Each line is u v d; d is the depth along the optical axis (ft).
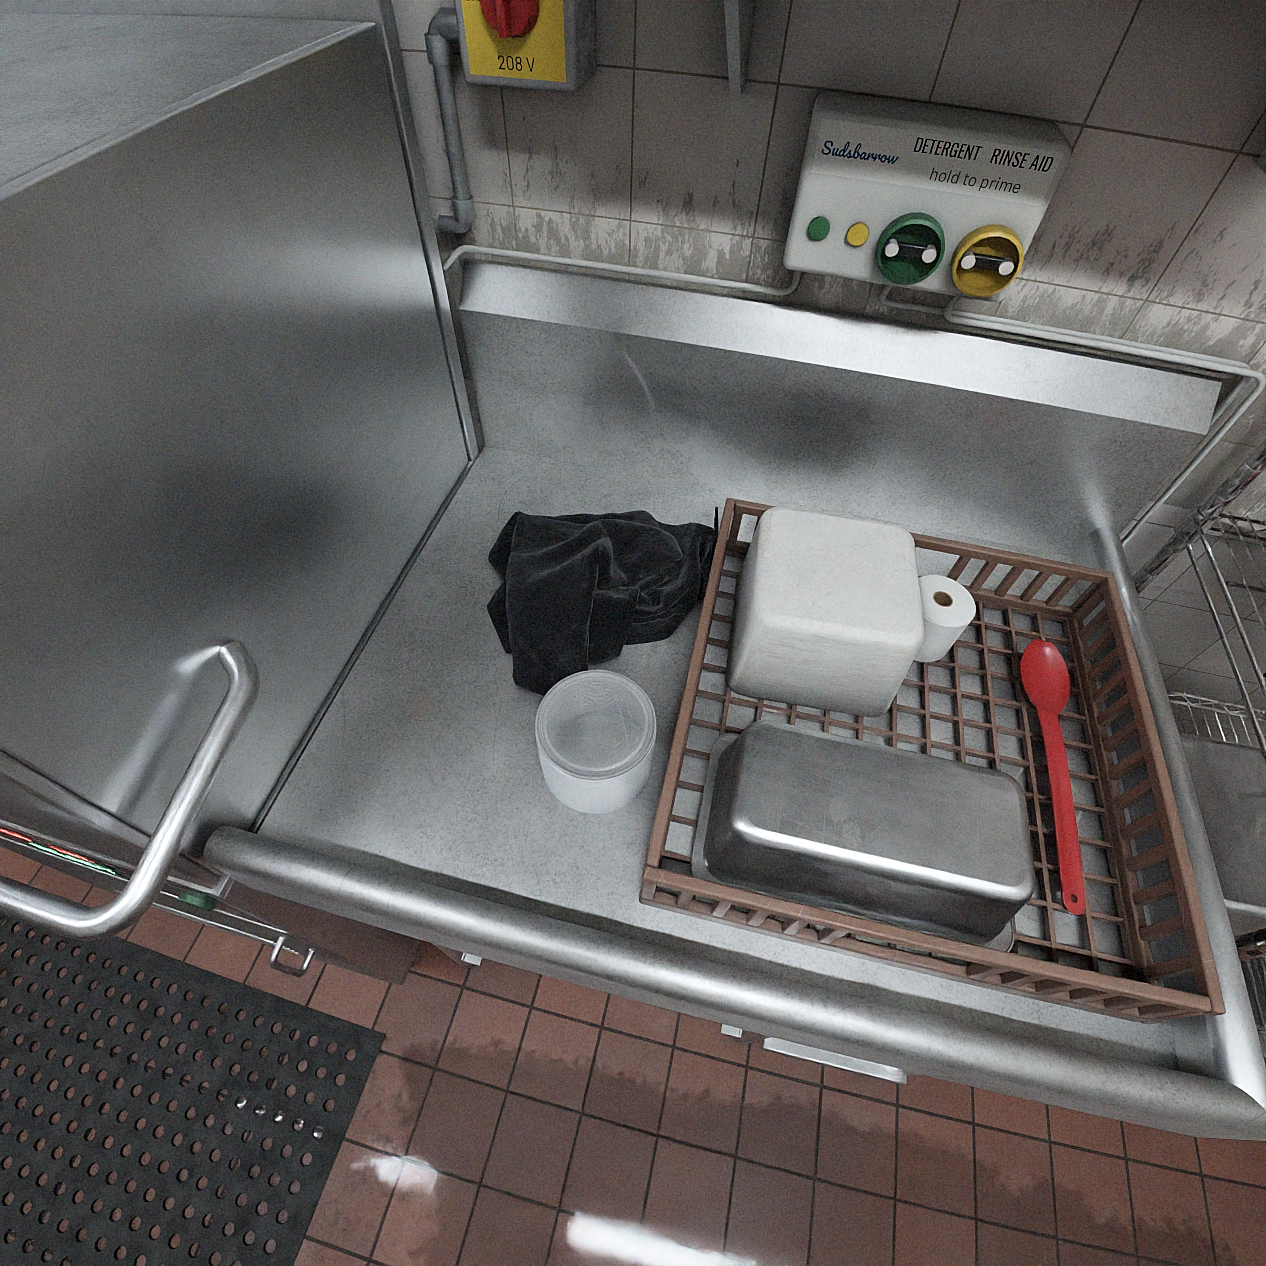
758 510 2.742
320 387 2.062
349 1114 3.895
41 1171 3.613
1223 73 1.763
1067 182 2.080
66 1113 3.796
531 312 2.768
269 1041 4.098
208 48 1.705
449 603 2.792
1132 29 1.747
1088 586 2.878
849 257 2.177
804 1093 4.048
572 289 2.728
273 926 2.507
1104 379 2.473
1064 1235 3.616
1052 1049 1.674
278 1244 3.490
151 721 1.665
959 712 2.491
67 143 1.230
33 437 1.227
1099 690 2.464
